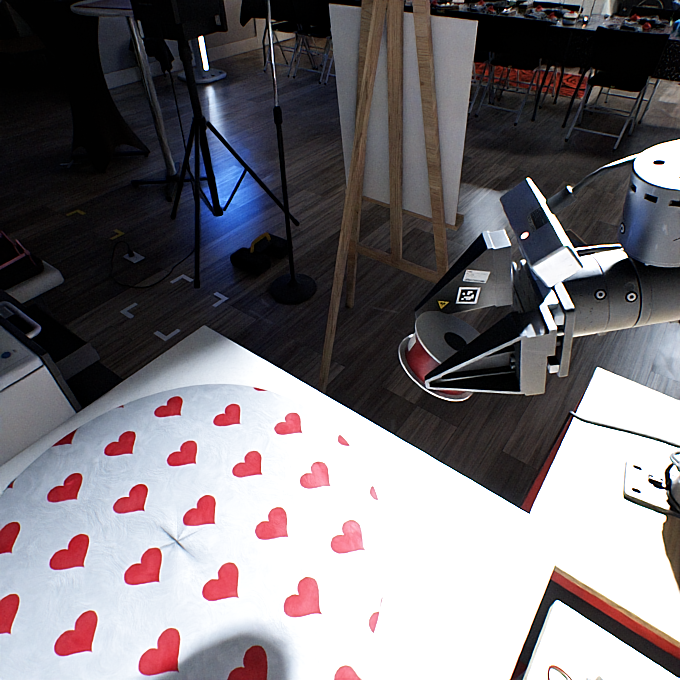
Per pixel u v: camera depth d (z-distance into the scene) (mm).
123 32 4975
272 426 606
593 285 339
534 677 563
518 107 4564
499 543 501
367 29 1292
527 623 446
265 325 2236
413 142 1475
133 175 3468
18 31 5288
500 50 4072
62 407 751
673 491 737
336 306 1614
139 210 3074
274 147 3850
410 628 443
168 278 2518
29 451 588
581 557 687
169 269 2580
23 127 4217
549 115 4392
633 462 791
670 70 3457
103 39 4848
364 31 1301
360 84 1424
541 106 4516
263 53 5649
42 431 739
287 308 2329
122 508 524
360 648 429
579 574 670
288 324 2241
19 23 5261
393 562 487
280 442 587
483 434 1775
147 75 2853
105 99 3360
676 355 2078
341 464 567
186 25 1923
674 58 3407
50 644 430
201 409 628
